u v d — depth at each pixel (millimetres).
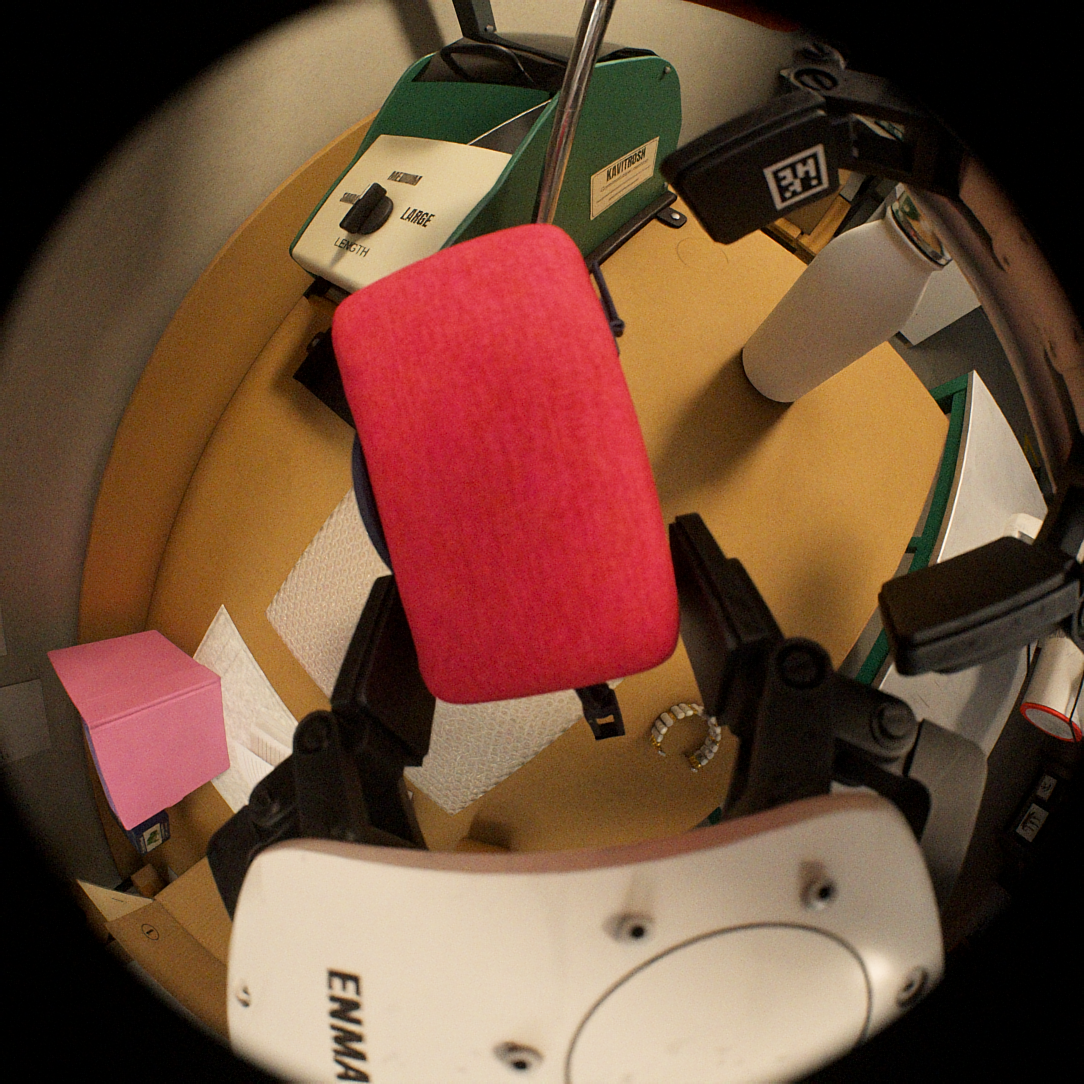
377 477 76
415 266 63
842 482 295
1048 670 115
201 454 362
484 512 68
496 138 202
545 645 71
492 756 332
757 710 55
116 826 352
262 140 141
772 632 63
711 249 301
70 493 194
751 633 56
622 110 141
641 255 309
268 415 350
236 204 186
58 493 175
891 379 283
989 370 936
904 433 283
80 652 217
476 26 110
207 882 264
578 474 64
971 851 903
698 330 306
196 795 389
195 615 368
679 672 315
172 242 156
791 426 300
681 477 312
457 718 330
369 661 72
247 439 354
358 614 340
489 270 59
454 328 62
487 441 65
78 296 93
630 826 321
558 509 65
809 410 297
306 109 141
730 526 308
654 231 306
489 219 176
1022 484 228
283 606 350
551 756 326
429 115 166
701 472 310
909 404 281
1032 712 126
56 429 143
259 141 140
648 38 211
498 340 61
